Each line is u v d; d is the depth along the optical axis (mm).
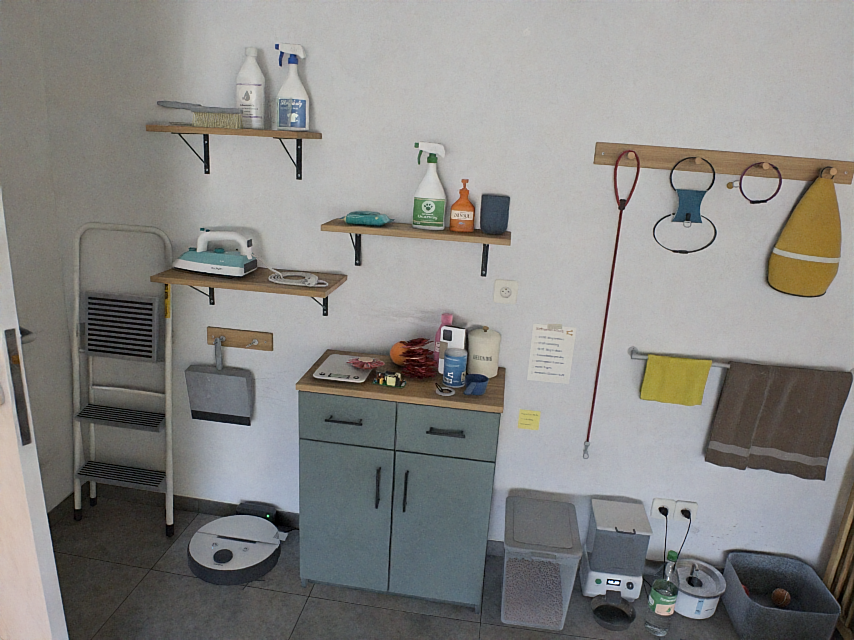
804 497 2166
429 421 1895
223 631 1950
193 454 2486
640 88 1876
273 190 2133
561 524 2076
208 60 2039
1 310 1276
